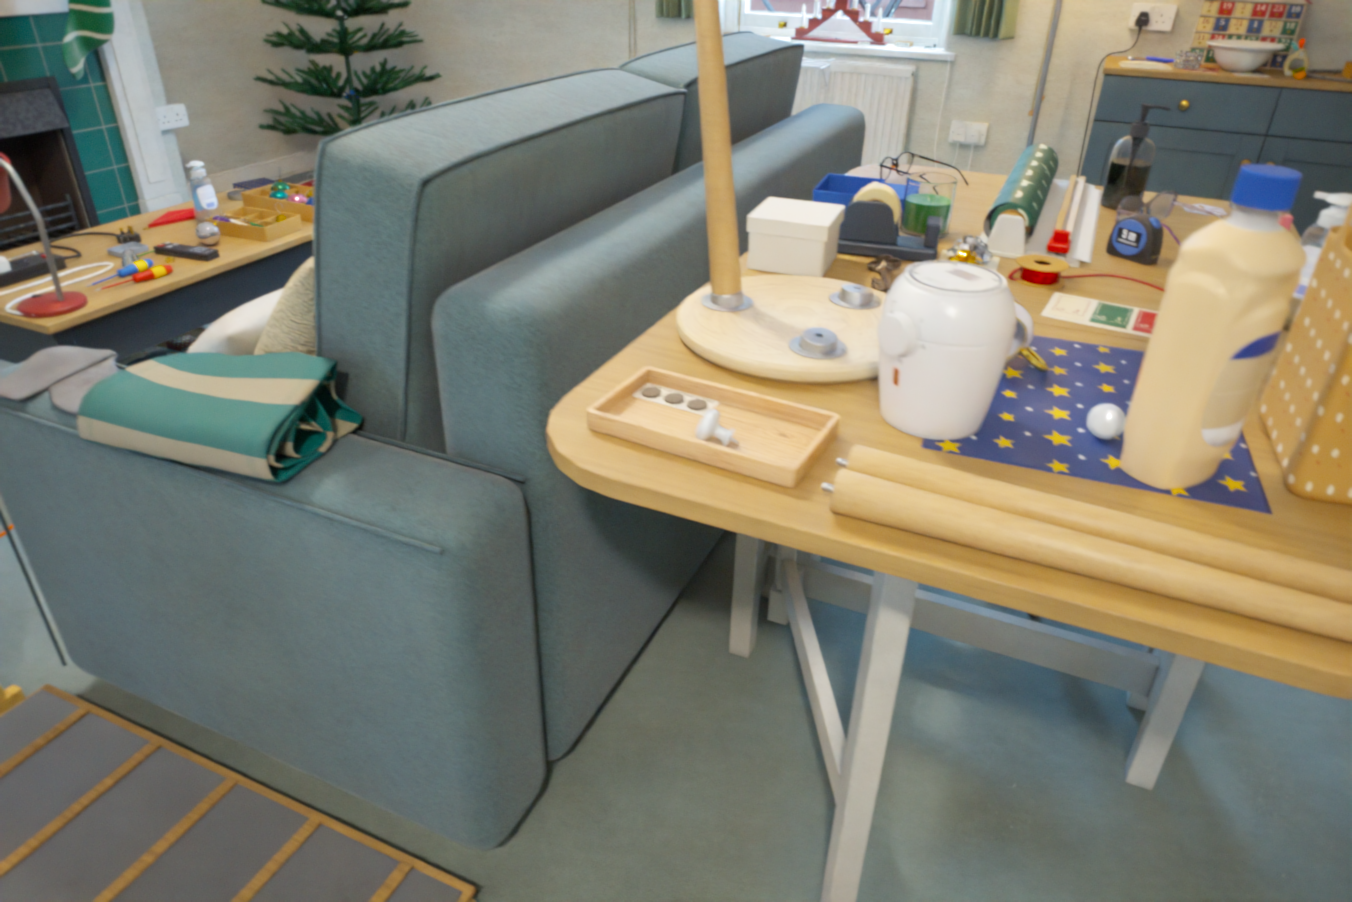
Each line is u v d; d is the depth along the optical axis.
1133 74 3.088
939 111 3.781
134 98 3.511
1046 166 1.630
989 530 0.704
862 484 0.741
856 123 2.133
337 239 1.061
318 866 1.212
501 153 1.110
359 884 1.191
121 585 1.290
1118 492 0.803
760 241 1.281
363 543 1.008
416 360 1.117
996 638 1.527
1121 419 0.868
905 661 1.660
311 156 4.799
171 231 2.453
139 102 3.533
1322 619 0.630
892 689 0.986
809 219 1.260
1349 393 0.745
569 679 1.301
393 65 4.801
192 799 1.300
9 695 1.505
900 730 1.517
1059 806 1.391
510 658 1.118
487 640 1.057
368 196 1.018
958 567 0.704
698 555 1.735
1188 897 1.263
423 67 4.730
